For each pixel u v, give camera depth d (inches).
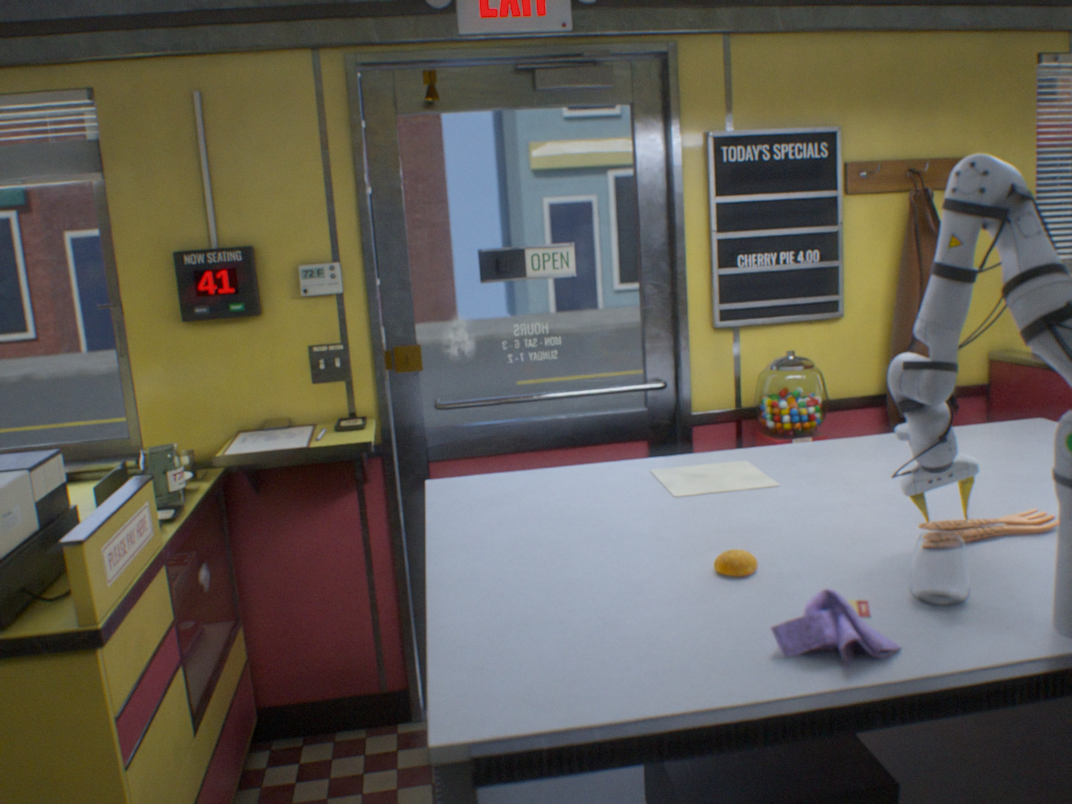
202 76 94.06
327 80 96.18
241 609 105.01
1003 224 51.34
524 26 96.42
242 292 97.01
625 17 98.66
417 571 109.26
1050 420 103.96
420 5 94.66
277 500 103.42
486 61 100.02
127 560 64.93
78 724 59.04
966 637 48.53
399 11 94.44
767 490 78.78
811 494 76.67
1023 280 48.63
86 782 59.84
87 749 59.44
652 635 51.93
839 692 44.22
